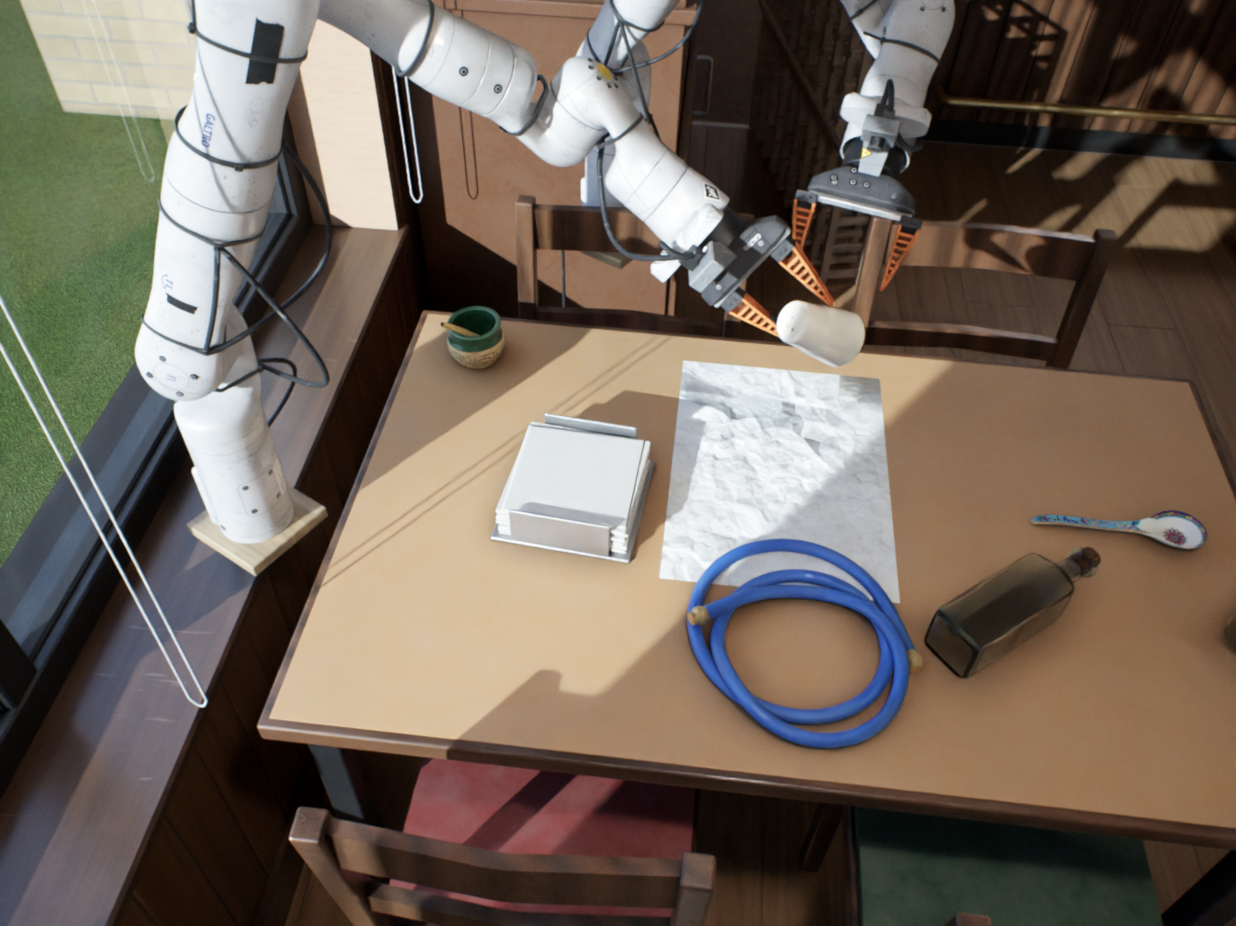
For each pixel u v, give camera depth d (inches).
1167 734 45.11
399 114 72.14
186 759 49.49
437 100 75.84
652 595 49.50
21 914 43.84
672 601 49.29
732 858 70.49
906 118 41.10
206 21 30.50
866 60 97.06
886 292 115.61
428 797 53.69
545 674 46.30
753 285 115.82
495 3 69.92
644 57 60.12
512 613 48.54
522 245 66.07
